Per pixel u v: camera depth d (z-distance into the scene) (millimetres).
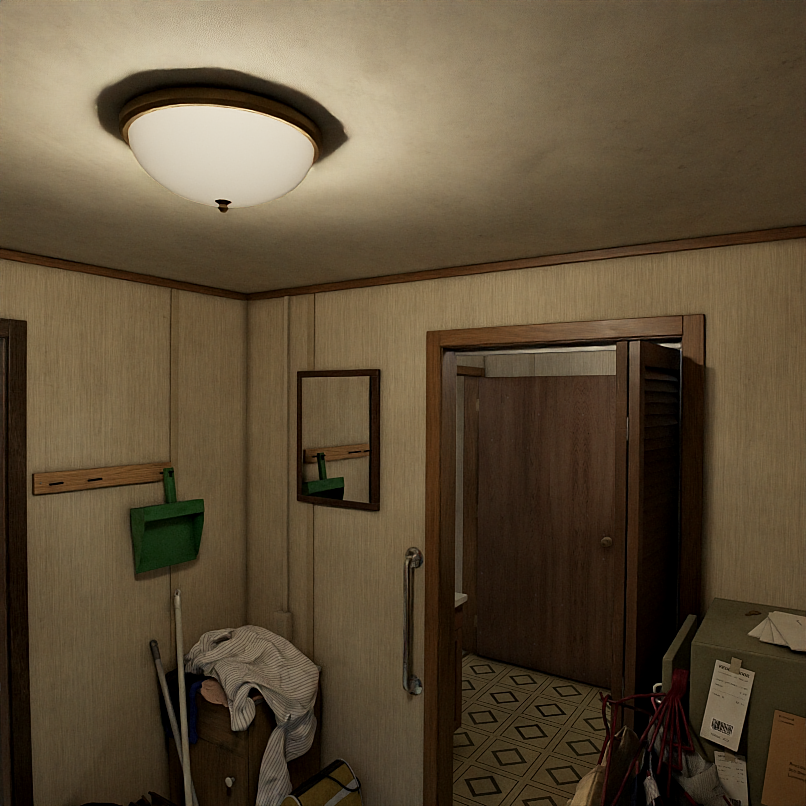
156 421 2327
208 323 2524
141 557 2215
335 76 867
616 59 814
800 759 1210
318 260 2030
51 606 2000
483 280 2076
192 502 2340
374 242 1795
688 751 1295
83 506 2091
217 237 1742
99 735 2134
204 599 2515
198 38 771
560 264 1927
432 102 944
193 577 2470
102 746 2143
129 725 2232
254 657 2252
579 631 4077
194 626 2474
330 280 2369
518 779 3013
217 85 891
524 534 4304
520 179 1273
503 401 4396
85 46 785
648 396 1625
